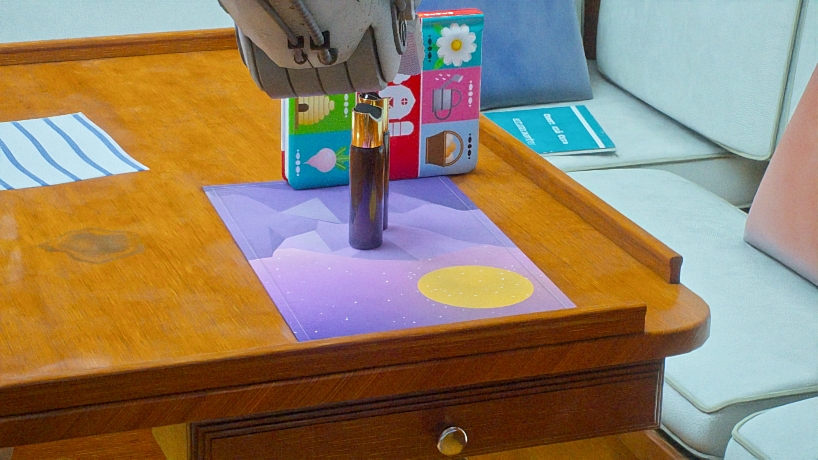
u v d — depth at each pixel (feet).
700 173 10.108
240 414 5.115
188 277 5.799
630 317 5.456
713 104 9.881
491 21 10.365
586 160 9.864
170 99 7.521
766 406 7.368
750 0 9.580
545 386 5.451
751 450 7.006
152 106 7.429
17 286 5.702
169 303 5.607
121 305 5.585
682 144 10.107
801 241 8.162
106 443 9.323
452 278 5.817
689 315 5.610
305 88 4.211
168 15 10.259
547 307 5.622
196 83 7.736
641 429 5.634
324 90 4.243
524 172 6.747
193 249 6.017
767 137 9.587
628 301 5.468
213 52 8.178
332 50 4.004
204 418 5.080
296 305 5.594
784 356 7.561
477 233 6.183
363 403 5.279
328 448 5.261
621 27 10.743
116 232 6.141
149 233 6.140
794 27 9.388
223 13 10.393
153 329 5.429
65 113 7.319
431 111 6.607
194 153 6.904
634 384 5.543
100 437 9.302
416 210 6.373
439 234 6.167
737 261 8.456
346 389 5.199
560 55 10.529
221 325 5.466
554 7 10.520
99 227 6.180
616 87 10.996
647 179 9.546
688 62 10.061
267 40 3.933
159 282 5.756
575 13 10.643
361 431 5.280
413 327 5.463
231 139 7.065
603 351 5.447
